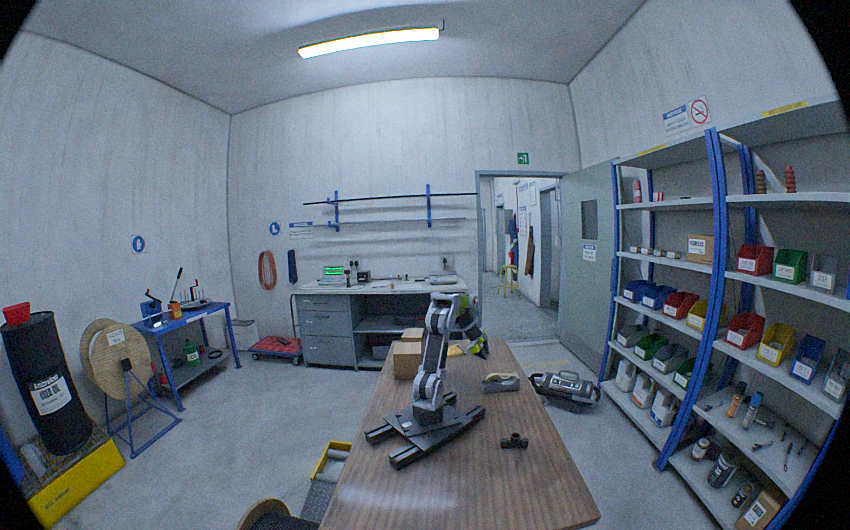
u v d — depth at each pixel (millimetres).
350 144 3143
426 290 2611
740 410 565
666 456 900
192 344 2220
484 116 2977
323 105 3109
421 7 1690
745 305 769
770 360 399
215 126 2921
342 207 3236
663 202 1211
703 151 967
